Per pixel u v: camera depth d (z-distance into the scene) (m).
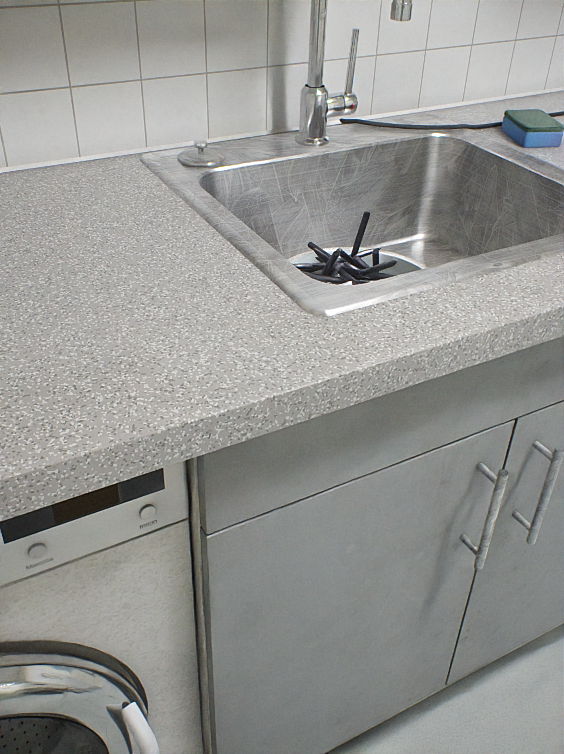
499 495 0.903
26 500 0.558
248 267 0.816
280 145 1.139
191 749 1.008
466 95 1.345
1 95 0.972
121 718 0.810
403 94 1.277
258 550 0.798
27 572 0.687
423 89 1.292
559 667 1.454
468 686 1.415
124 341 0.689
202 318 0.726
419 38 1.234
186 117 1.110
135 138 1.089
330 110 1.130
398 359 0.682
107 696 0.785
